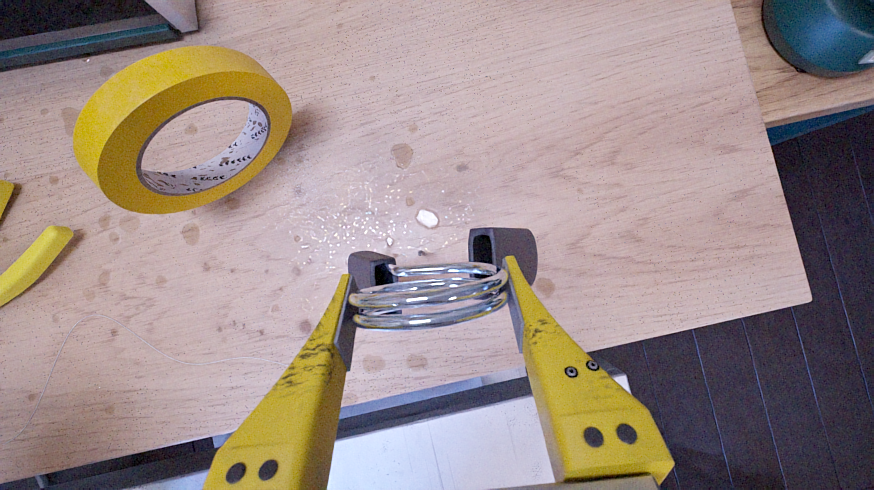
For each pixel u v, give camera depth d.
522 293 0.127
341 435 0.318
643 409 0.091
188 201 0.249
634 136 0.283
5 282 0.264
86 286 0.281
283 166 0.284
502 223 0.281
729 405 1.049
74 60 0.291
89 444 0.275
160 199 0.228
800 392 1.049
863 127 1.088
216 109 0.287
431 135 0.285
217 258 0.281
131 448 0.274
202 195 0.255
